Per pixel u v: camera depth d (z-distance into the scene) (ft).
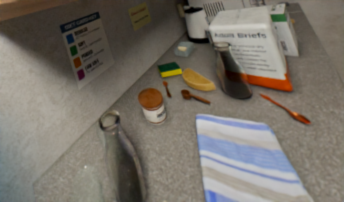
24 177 1.336
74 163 1.396
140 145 1.367
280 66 1.411
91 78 1.939
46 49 1.687
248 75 1.612
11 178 1.283
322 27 3.324
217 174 0.982
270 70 1.466
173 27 3.543
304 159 0.956
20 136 1.381
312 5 3.363
